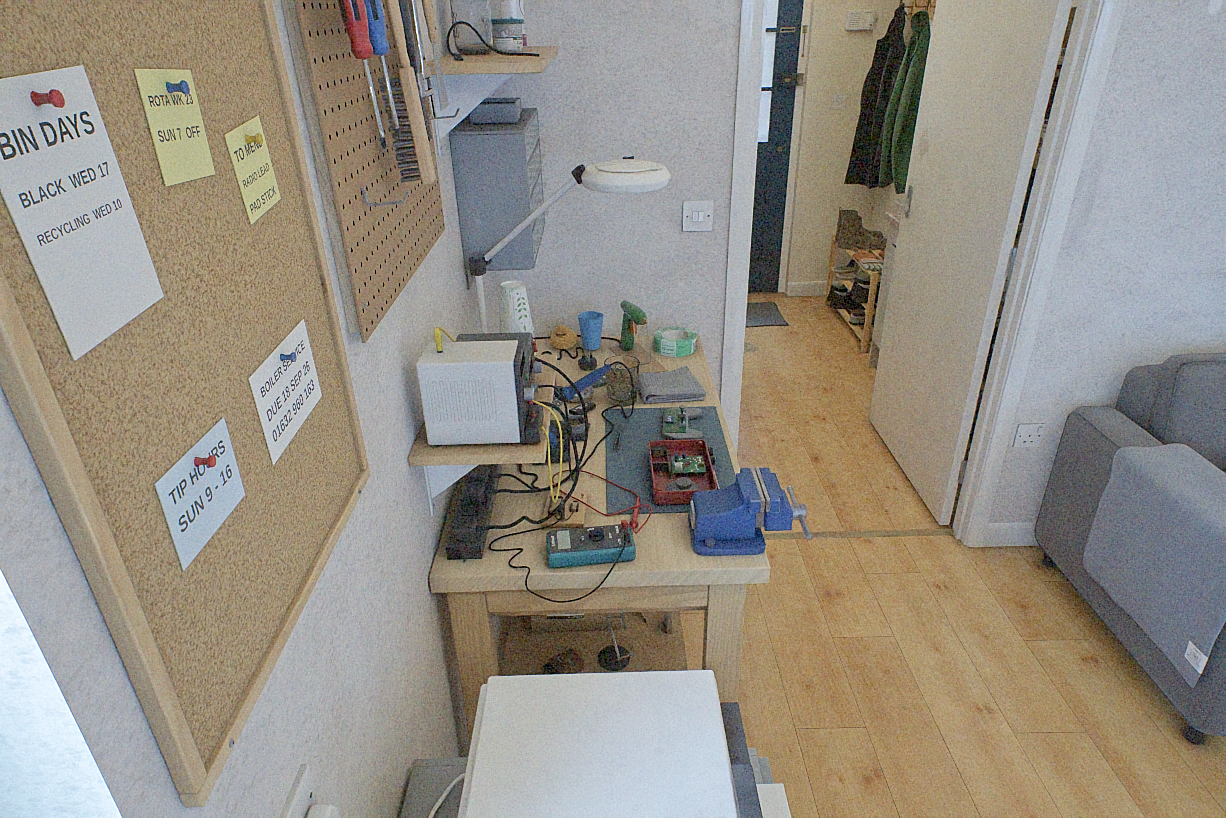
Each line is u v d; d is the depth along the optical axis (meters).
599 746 0.990
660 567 1.339
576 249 2.218
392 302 1.084
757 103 2.045
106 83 0.499
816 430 3.508
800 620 2.429
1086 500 2.326
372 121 1.017
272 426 0.716
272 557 0.713
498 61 1.399
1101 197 2.184
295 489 0.767
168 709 0.536
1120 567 2.170
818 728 2.070
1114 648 2.313
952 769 1.958
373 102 0.874
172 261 0.564
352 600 0.955
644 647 2.045
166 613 0.546
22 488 0.432
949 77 2.686
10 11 0.423
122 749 0.513
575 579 1.336
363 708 0.989
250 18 0.703
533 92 2.021
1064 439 2.440
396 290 1.106
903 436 3.165
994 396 2.505
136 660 0.510
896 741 2.032
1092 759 1.983
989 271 2.431
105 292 0.488
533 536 1.424
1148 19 1.979
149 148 0.541
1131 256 2.267
